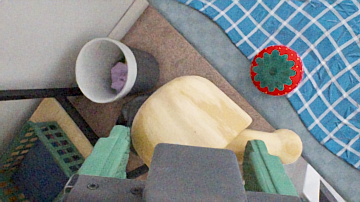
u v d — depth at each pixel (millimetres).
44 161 1339
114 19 1419
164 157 115
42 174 1347
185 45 1428
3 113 1367
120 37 1540
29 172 1379
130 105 1190
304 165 661
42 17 1110
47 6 1088
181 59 1439
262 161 187
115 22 1442
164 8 492
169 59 1462
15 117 1454
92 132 1375
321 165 413
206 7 463
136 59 1285
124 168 210
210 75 1388
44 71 1350
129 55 1223
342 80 398
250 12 440
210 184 102
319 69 408
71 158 1295
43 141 1243
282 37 424
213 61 466
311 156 418
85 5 1218
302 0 412
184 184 100
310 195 508
